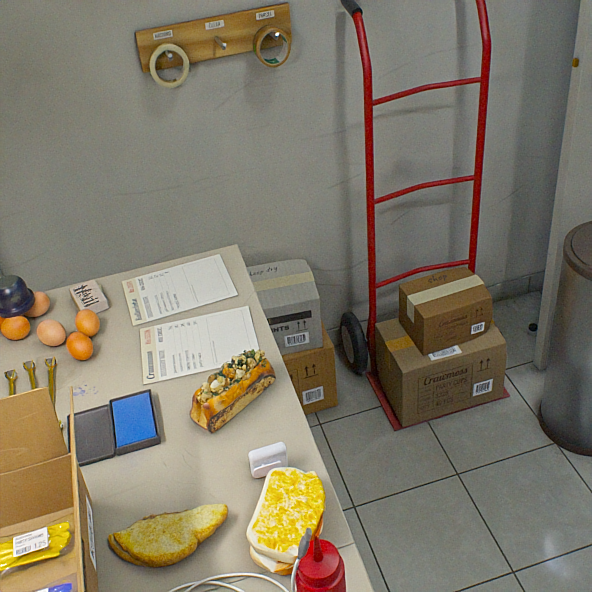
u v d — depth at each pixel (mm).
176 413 1229
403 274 2400
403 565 2010
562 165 2109
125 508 1090
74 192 2129
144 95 2039
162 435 1194
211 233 2325
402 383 2271
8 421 998
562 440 2255
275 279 2322
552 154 2537
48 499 1074
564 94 2423
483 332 2327
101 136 2065
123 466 1152
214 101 2104
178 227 2281
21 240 2160
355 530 2108
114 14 1908
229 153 2200
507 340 2651
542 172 2565
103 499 1107
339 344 2705
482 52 2042
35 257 2200
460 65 2262
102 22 1910
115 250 2262
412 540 2067
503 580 1951
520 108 2403
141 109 2057
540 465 2222
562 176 2122
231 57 2052
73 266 2250
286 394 1239
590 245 1994
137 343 1375
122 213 2204
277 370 1285
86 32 1912
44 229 2162
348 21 2091
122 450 1165
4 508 1060
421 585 1961
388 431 2377
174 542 1009
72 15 1882
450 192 2500
